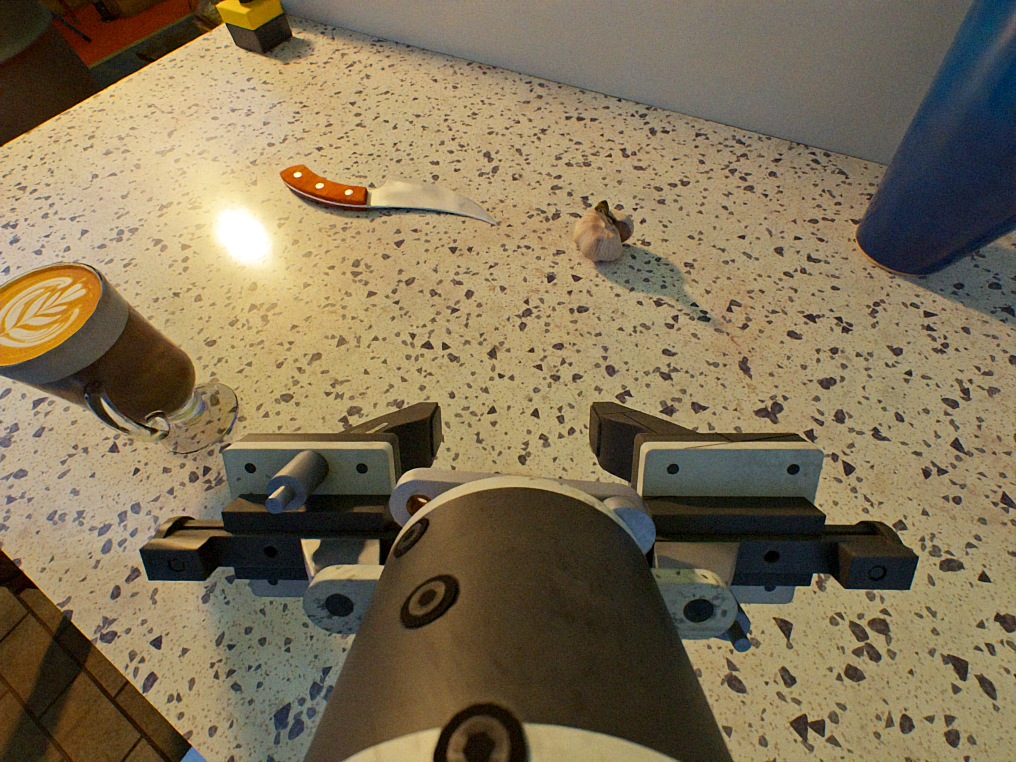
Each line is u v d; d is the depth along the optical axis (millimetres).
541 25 559
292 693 268
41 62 1333
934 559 288
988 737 242
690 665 59
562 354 382
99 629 291
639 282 418
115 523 326
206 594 298
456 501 78
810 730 247
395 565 72
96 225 499
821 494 312
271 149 558
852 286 404
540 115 567
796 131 505
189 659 280
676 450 104
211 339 409
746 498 106
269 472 110
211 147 566
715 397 354
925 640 266
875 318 385
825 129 489
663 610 65
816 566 101
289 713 263
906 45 408
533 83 607
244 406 371
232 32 686
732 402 351
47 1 2670
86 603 299
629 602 58
